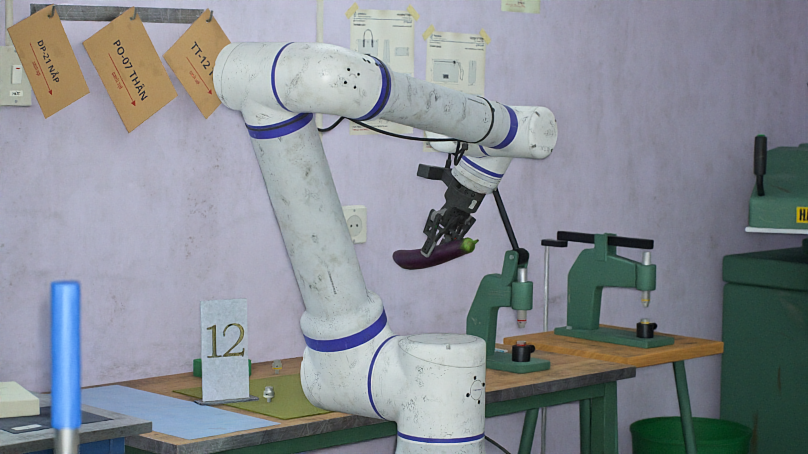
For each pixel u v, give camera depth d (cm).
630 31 500.9
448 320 459.4
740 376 527.6
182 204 398.6
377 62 311.5
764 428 522.6
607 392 415.3
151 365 396.0
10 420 321.6
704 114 527.0
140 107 383.9
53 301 168.2
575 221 490.7
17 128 368.3
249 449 342.8
